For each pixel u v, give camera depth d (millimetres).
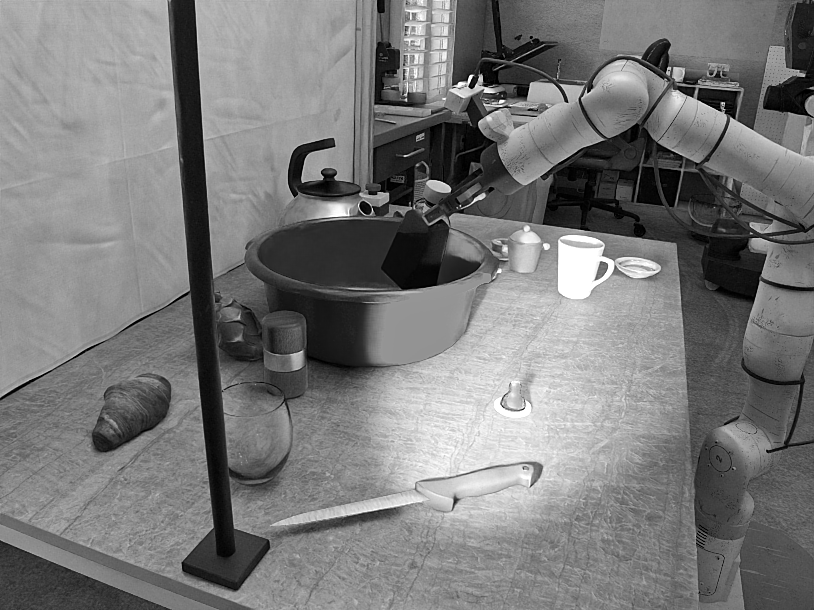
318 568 616
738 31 4648
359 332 929
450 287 918
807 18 2838
